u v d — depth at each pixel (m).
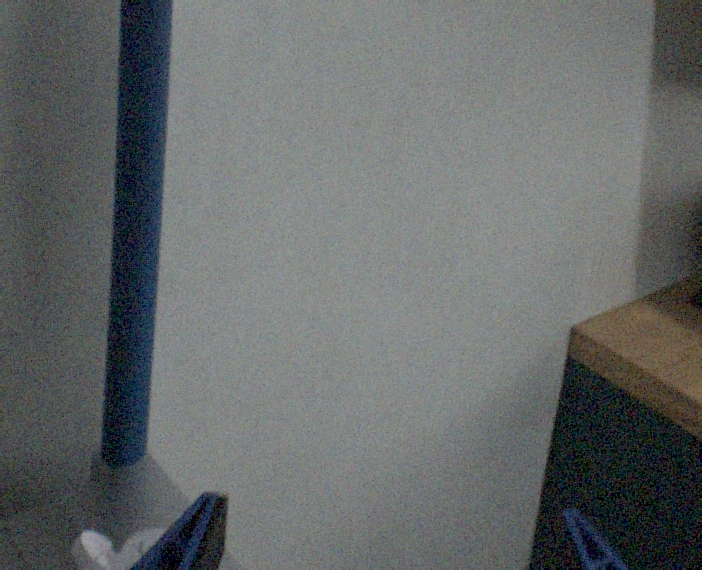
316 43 0.629
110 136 0.544
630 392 0.943
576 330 0.987
